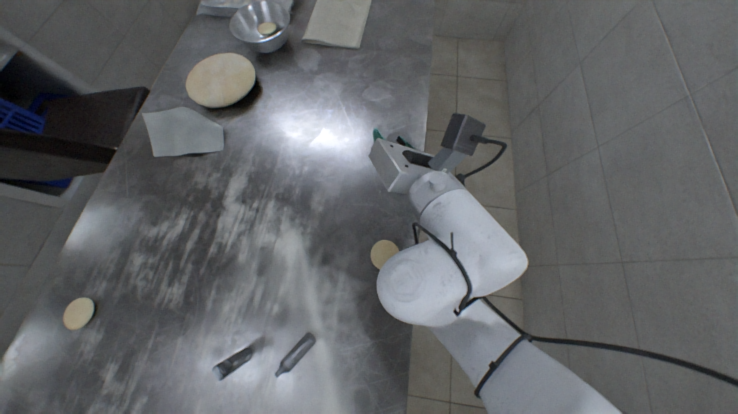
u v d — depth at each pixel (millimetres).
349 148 564
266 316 445
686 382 563
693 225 588
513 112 1574
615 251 778
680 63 658
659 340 628
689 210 600
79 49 1337
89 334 439
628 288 723
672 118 662
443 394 1103
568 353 910
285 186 534
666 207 651
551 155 1150
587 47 1005
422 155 330
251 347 428
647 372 645
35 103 1428
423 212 275
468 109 1646
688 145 619
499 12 1667
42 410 400
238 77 587
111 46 1485
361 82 632
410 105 604
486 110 1641
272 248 488
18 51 1138
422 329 1195
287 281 466
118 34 1513
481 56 1811
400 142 429
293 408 397
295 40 690
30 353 429
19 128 1175
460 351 265
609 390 738
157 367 420
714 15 595
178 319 445
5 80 1411
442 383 1117
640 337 673
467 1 1630
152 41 1728
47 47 1212
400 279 220
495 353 240
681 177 625
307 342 407
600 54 934
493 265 206
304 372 414
